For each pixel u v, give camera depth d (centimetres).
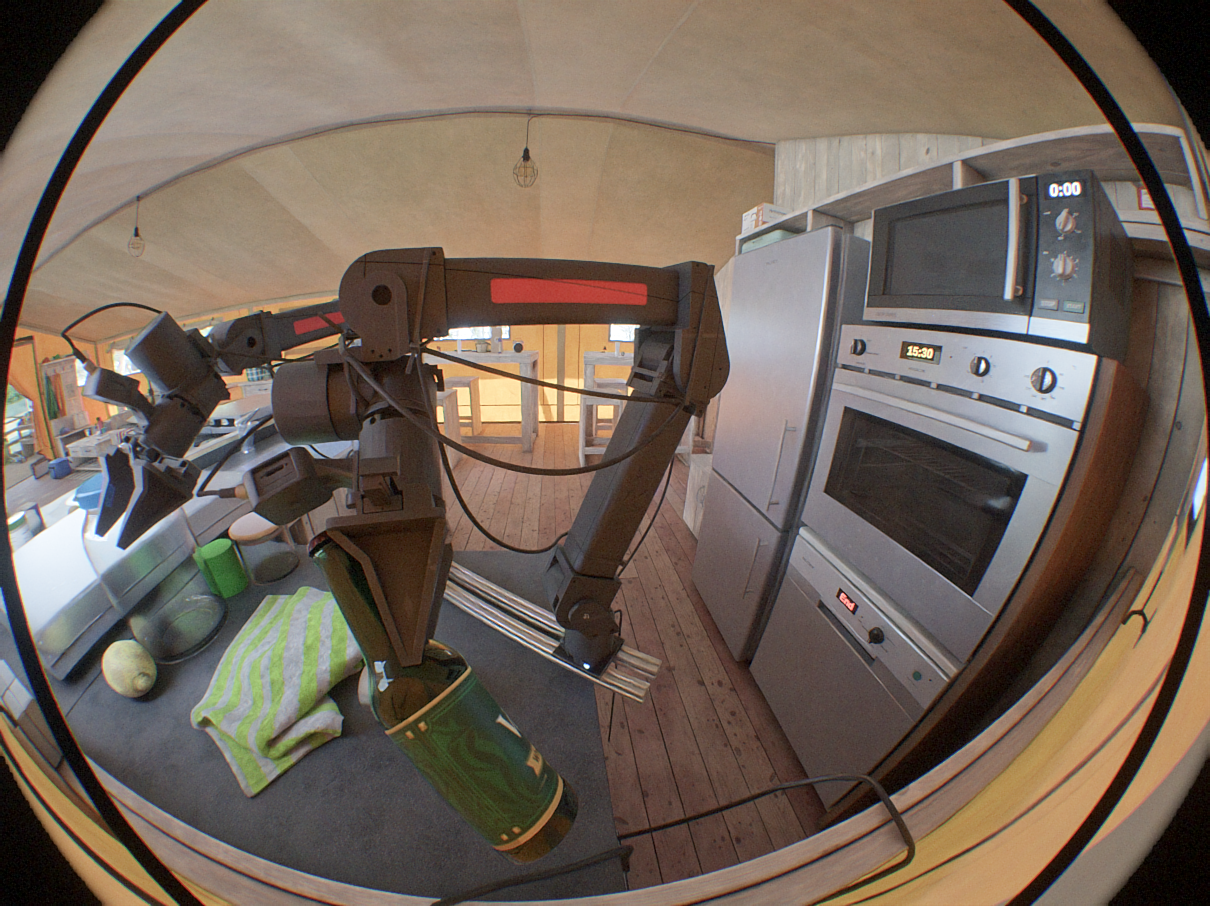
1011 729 19.5
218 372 28.7
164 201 143.7
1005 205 34.9
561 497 288.0
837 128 113.1
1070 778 7.6
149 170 89.8
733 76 97.2
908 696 54.9
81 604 19.1
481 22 68.6
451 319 21.6
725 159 216.6
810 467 103.7
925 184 77.2
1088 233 21.6
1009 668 50.6
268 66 55.9
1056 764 14.1
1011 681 59.6
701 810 81.1
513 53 94.6
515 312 23.1
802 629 94.9
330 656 32.8
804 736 85.6
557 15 68.1
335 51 64.6
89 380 13.1
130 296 236.8
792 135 147.3
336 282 372.1
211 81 46.7
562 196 269.6
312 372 19.4
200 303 326.9
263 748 21.3
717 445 157.4
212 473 16.8
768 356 114.9
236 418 115.5
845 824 17.0
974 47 29.5
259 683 27.5
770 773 90.4
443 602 49.7
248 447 101.7
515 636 44.0
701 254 356.3
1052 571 35.0
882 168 105.2
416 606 16.6
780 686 102.0
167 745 17.1
